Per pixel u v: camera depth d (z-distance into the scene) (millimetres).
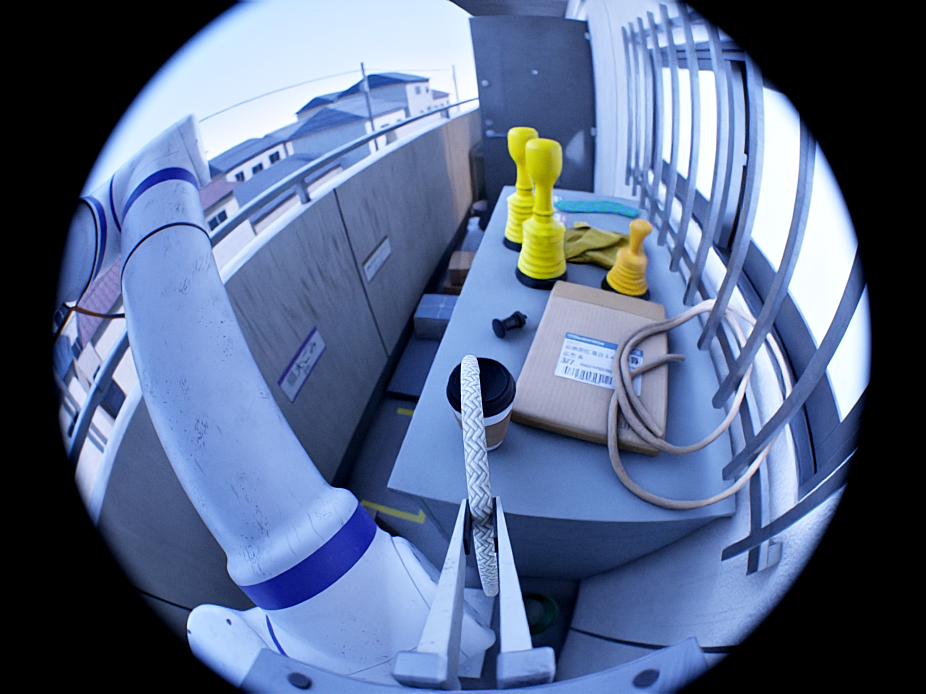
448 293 2019
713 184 313
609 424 340
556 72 1474
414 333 1931
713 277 442
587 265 613
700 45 214
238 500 171
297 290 989
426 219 2005
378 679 144
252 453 193
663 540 383
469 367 194
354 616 165
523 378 411
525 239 551
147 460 423
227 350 216
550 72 1486
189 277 203
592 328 458
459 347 493
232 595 579
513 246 664
